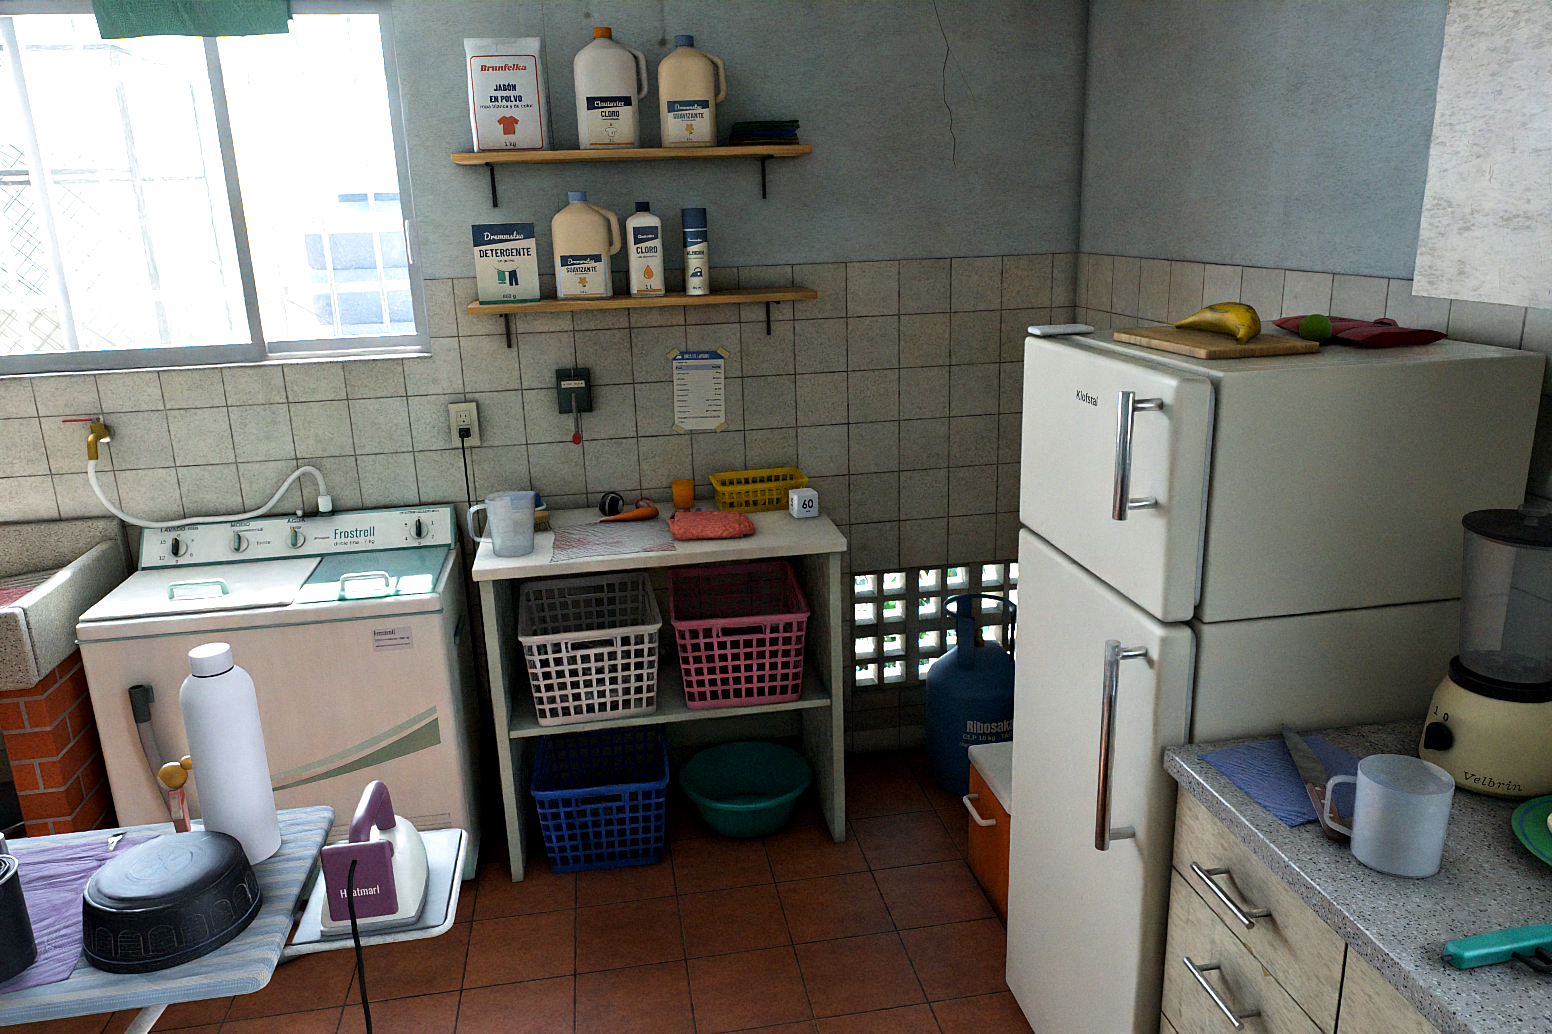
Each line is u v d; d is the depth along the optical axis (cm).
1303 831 138.5
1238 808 144.2
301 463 293.7
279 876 136.4
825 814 308.4
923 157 299.8
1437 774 149.0
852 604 333.5
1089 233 306.4
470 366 294.3
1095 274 303.9
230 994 118.4
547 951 257.9
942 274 308.8
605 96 269.5
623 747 323.1
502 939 262.7
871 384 313.9
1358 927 120.7
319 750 265.3
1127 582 166.5
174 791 141.9
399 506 300.9
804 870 285.9
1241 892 148.1
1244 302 235.8
